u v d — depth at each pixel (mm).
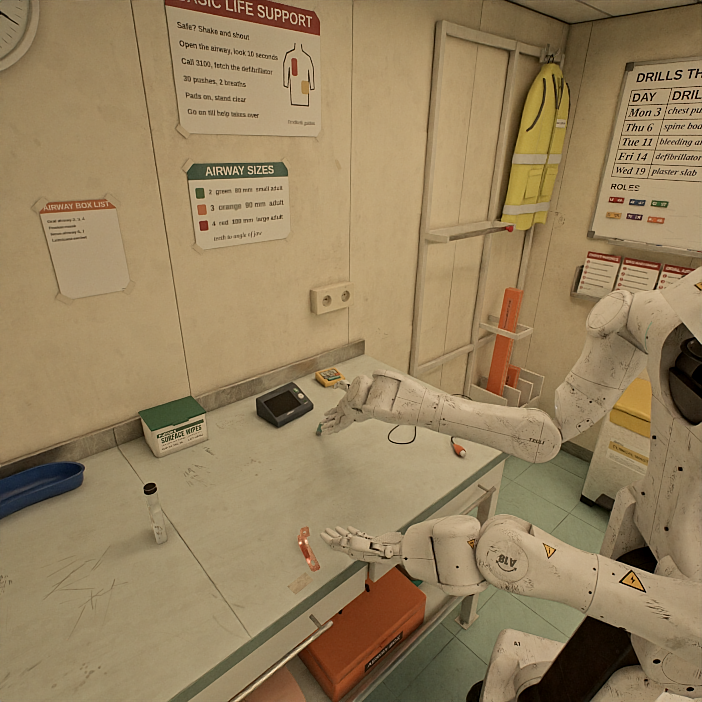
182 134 1077
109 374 1147
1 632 747
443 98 1619
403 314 1863
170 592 818
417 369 2018
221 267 1257
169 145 1069
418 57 1483
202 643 736
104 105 960
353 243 1555
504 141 1894
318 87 1275
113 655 717
